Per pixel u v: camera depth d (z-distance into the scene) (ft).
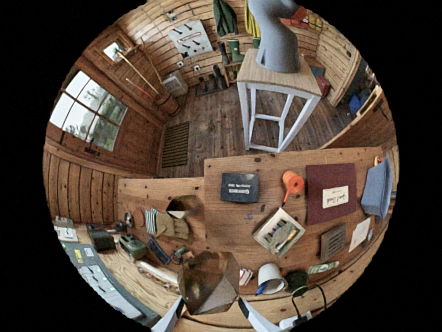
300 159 0.888
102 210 1.918
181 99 5.736
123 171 2.986
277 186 0.895
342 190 0.610
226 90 4.987
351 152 0.690
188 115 5.178
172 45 2.936
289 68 0.983
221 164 1.081
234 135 4.228
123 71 2.237
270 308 0.327
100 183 2.036
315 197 0.700
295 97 3.923
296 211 0.791
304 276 0.445
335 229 0.530
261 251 0.777
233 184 0.952
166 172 4.669
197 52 3.446
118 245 1.186
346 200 0.565
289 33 0.476
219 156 4.175
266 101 4.244
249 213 0.902
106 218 1.966
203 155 4.366
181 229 1.146
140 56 2.729
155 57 3.343
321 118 3.373
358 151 0.641
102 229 1.134
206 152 4.364
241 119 4.326
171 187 1.397
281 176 0.905
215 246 0.894
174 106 4.954
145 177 4.017
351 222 0.507
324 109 3.388
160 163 4.900
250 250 0.806
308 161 0.860
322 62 2.285
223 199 0.943
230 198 0.929
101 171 2.121
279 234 0.599
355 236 0.393
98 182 1.964
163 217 1.234
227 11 1.191
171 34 2.131
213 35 2.724
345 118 2.913
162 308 0.276
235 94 4.765
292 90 1.073
